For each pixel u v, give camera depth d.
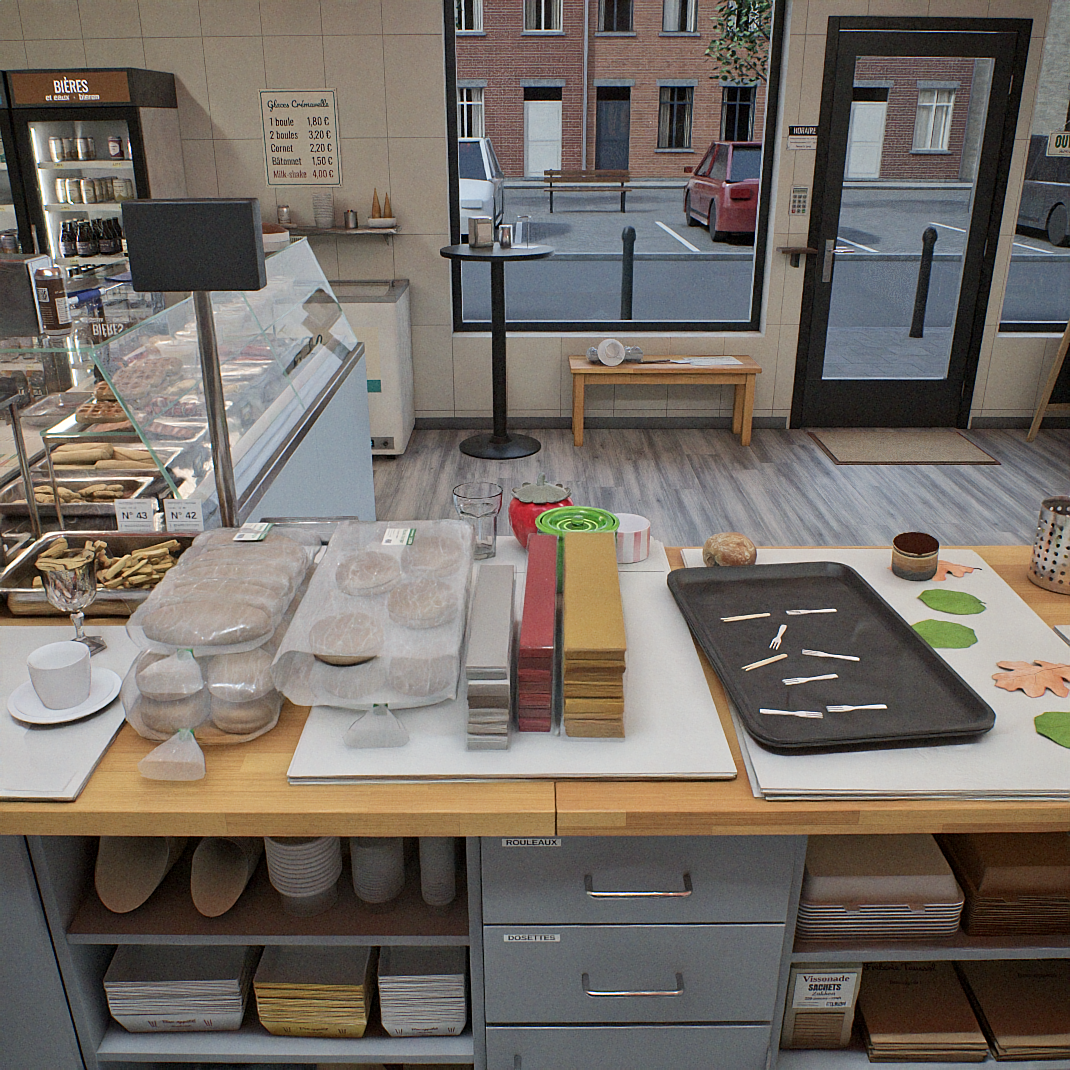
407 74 5.176
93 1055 1.439
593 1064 1.420
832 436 5.732
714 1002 1.374
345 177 5.373
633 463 5.321
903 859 1.397
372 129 5.280
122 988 1.424
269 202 5.421
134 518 1.936
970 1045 1.457
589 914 1.312
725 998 1.371
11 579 1.735
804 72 5.173
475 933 1.347
